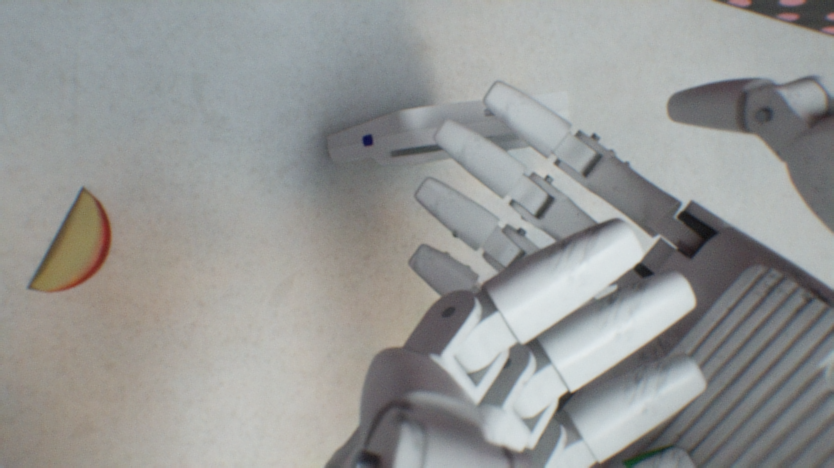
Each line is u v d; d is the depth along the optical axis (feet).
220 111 1.217
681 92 0.536
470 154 0.673
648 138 1.572
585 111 1.502
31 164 1.114
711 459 0.458
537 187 0.668
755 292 0.480
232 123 1.226
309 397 1.323
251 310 1.267
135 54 1.157
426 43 1.351
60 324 1.150
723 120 0.487
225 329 1.252
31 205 1.119
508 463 0.185
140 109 1.168
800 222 1.777
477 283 0.701
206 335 1.241
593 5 1.486
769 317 0.468
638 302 0.406
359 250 1.335
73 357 1.161
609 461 0.519
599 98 1.513
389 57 1.325
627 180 0.620
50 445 1.159
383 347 1.372
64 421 1.165
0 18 1.080
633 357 0.553
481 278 1.441
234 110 1.225
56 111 1.120
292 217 1.281
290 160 1.270
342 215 1.317
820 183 0.411
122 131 1.160
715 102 0.489
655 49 1.558
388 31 1.319
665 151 1.593
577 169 0.652
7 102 1.093
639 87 1.550
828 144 0.398
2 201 1.103
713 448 0.462
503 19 1.409
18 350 1.129
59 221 1.136
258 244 1.262
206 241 1.227
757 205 1.716
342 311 1.333
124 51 1.151
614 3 1.506
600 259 0.370
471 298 0.381
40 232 1.127
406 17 1.331
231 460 1.277
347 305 1.336
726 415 0.464
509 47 1.419
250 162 1.244
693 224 0.574
